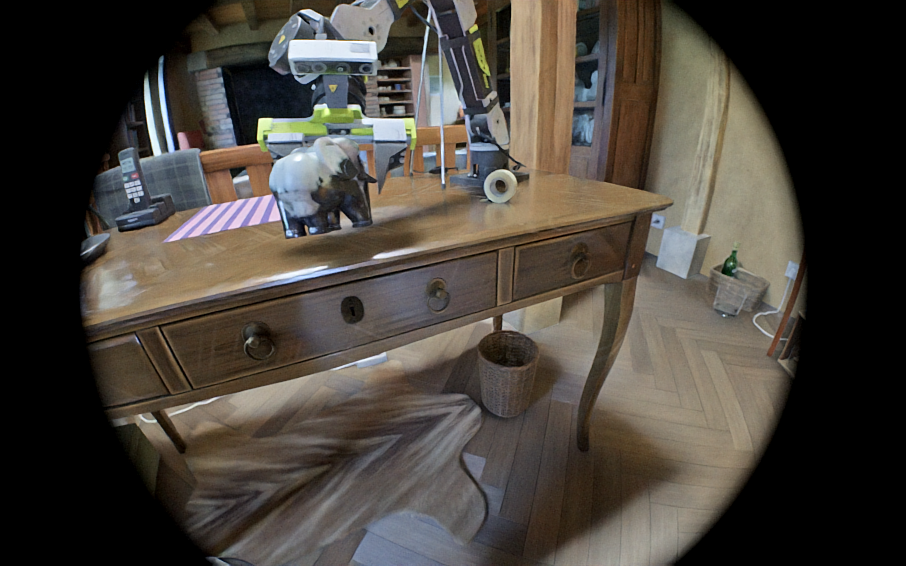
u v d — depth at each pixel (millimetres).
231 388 401
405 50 4310
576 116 2510
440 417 1066
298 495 829
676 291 1724
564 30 976
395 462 921
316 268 350
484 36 4656
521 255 505
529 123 1117
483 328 1523
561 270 555
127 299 301
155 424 1042
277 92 4551
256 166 1000
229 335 373
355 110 355
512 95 1160
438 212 527
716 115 1513
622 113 1808
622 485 810
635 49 1665
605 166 1916
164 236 521
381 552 704
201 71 3463
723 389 1063
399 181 838
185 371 366
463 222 468
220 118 3792
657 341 1351
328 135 366
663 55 1733
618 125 1835
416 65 4482
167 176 868
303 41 292
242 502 799
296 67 299
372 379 1238
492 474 881
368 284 420
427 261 441
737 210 1602
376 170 362
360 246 398
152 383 353
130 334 324
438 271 455
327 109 344
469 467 905
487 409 1095
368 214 345
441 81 659
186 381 372
